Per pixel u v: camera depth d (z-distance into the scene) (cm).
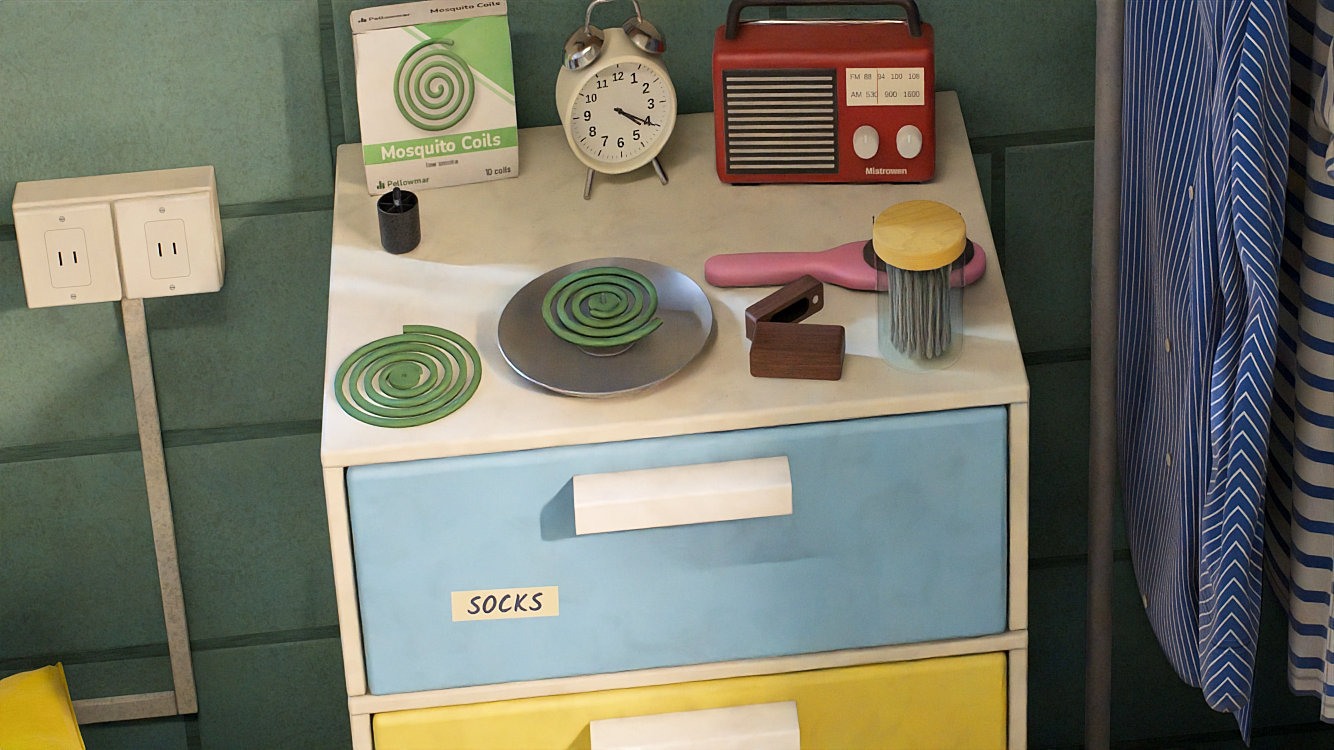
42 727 282.1
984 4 280.6
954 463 248.3
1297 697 317.6
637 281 254.2
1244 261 234.4
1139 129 266.3
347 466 248.5
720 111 267.0
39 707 284.5
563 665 253.1
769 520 249.0
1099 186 258.3
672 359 250.4
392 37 265.4
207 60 275.5
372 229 267.5
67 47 273.7
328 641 303.4
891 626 254.6
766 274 257.5
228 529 296.8
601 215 268.0
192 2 273.0
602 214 268.1
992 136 286.5
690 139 277.1
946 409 246.7
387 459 243.6
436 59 267.0
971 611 254.7
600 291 253.2
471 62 267.6
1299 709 318.2
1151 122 263.1
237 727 306.8
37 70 274.4
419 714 254.4
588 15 264.1
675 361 250.1
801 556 250.8
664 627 252.5
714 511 244.0
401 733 254.5
